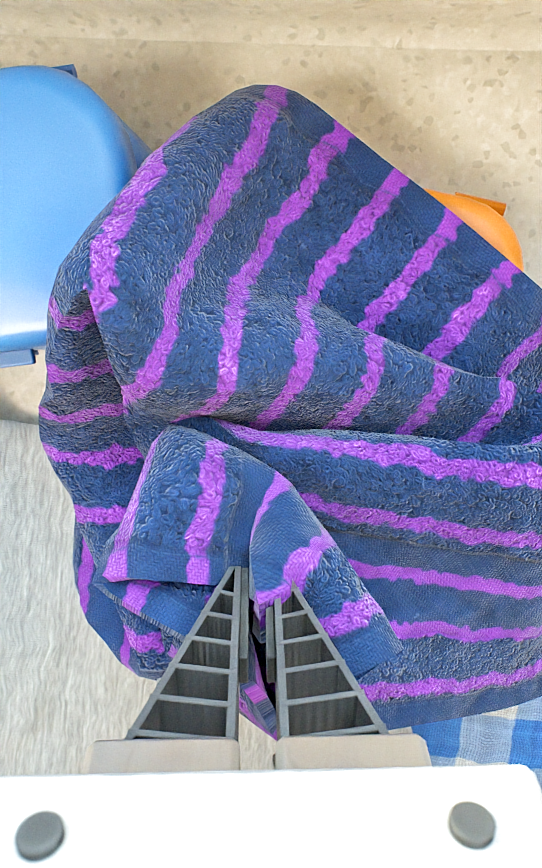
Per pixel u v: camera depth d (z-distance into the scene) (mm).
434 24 220
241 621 163
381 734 124
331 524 207
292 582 174
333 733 127
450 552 209
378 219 205
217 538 182
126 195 168
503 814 95
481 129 231
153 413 202
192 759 118
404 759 118
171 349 173
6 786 98
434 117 231
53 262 186
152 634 223
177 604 180
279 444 199
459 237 204
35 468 251
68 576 256
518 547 205
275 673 155
